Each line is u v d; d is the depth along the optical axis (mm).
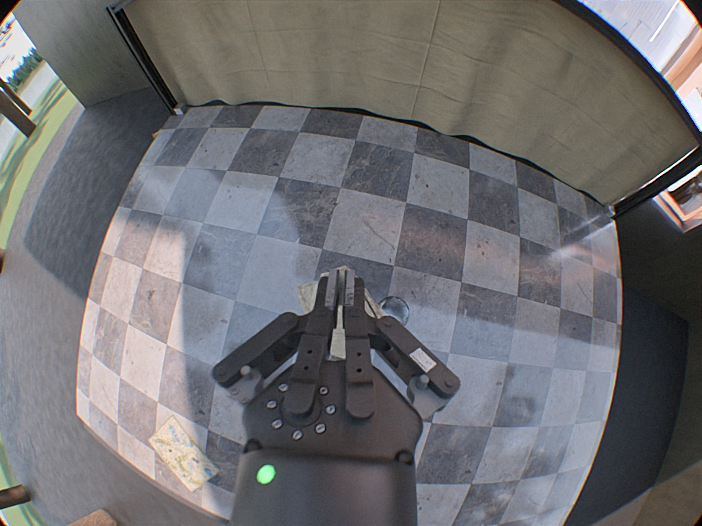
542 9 234
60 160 1947
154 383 546
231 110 766
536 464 487
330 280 173
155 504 1071
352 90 683
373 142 719
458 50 441
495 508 457
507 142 679
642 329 1411
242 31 476
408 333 139
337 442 94
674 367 1249
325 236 646
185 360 567
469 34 383
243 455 81
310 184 682
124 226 659
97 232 1621
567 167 642
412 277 622
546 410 530
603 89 320
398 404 108
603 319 589
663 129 257
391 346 151
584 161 572
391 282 619
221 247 639
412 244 642
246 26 458
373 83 635
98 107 2173
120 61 1549
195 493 467
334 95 708
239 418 536
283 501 56
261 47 537
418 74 562
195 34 455
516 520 433
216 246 640
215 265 627
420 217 660
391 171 693
